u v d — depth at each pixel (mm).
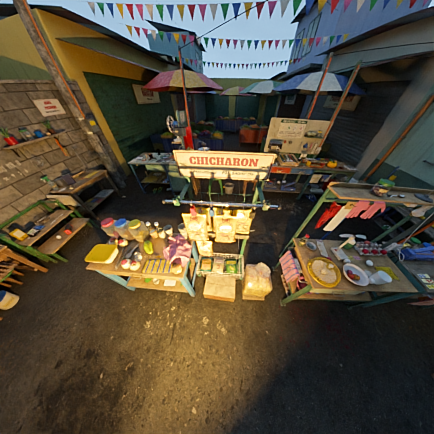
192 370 1082
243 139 5989
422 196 760
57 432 796
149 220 2423
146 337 1233
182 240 1208
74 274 1656
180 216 2514
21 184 1640
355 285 945
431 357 1096
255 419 896
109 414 886
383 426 839
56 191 1925
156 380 1031
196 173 662
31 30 1368
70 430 811
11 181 1541
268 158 582
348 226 2381
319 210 2713
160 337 1237
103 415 879
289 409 929
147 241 1151
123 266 995
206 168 639
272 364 1114
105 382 1005
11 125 1478
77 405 902
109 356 1122
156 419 885
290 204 2848
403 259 1095
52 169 1977
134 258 1086
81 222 2010
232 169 633
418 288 965
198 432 850
